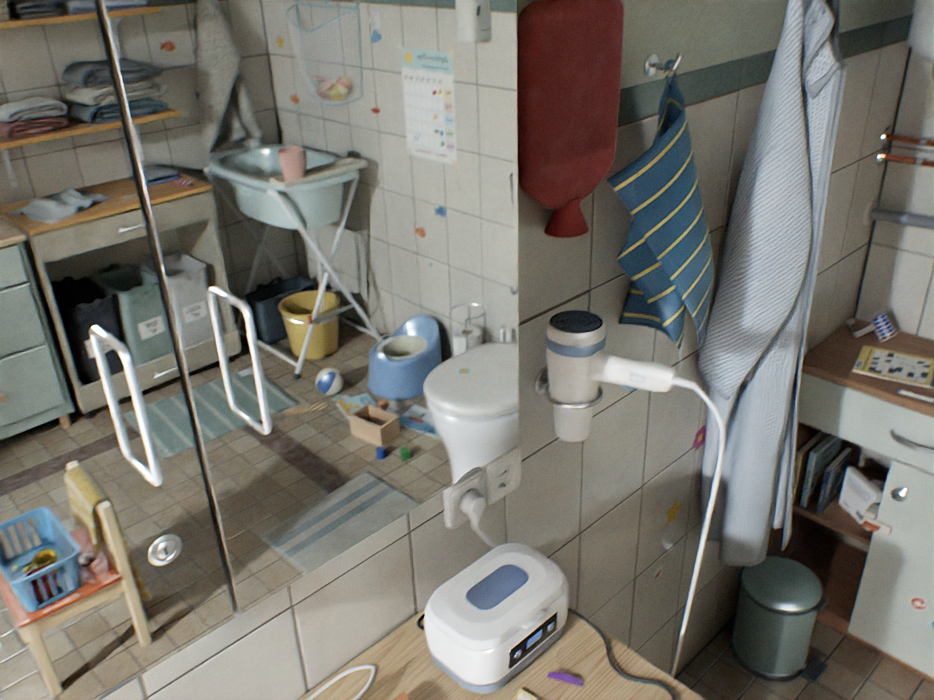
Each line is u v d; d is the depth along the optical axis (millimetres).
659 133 1225
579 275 1289
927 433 1863
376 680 1157
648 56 1227
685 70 1312
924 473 1902
